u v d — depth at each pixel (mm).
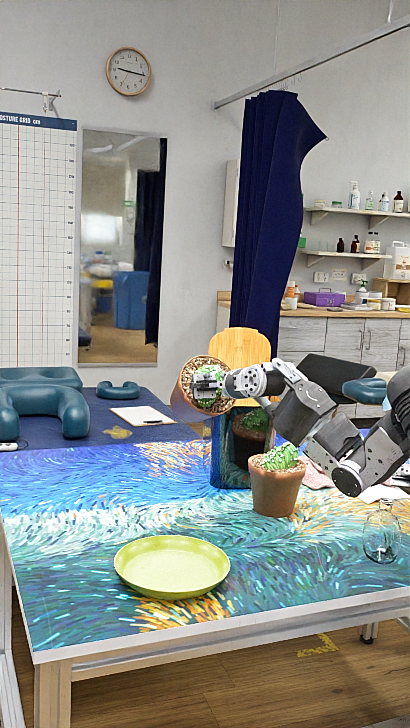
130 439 2923
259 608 1111
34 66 4235
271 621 1125
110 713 1936
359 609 1193
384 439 974
